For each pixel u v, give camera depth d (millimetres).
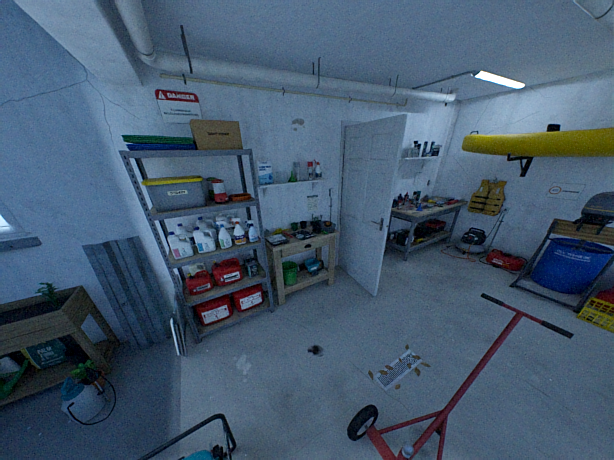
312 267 2594
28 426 1454
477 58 1802
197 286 1893
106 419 1472
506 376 1666
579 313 2182
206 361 1852
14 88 1226
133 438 1368
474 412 1447
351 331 2110
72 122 1381
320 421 1419
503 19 1264
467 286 2742
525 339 1977
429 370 1722
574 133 2080
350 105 2375
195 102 1650
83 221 1591
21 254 1493
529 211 3004
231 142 1577
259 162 1988
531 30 1400
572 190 2619
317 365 1786
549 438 1315
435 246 3877
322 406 1501
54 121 1343
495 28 1356
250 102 1855
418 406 1486
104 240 1699
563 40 1558
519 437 1321
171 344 2030
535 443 1294
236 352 1925
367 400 1529
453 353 1859
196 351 1949
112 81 1364
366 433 1238
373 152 2100
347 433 1253
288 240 2194
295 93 1998
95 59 1055
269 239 2213
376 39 1428
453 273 3032
